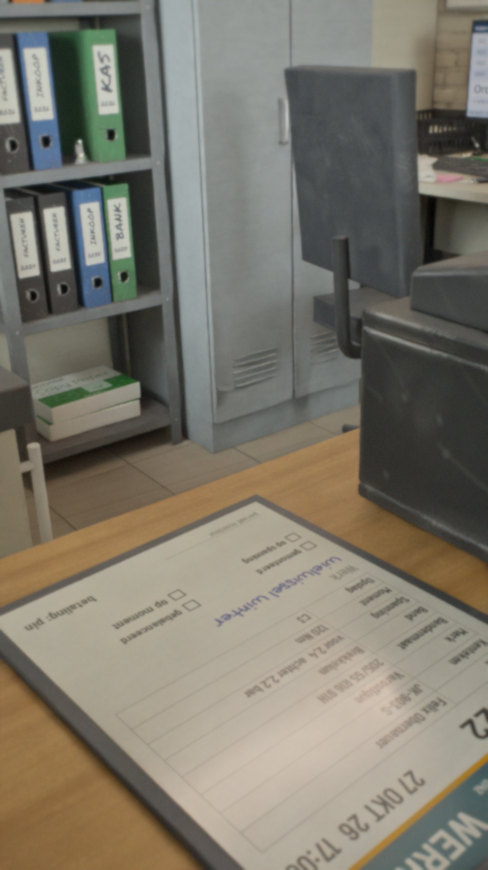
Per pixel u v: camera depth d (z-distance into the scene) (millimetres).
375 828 267
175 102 2348
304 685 326
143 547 418
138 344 2895
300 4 2342
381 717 310
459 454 386
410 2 3212
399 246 1856
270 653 344
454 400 380
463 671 331
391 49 3230
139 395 2718
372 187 1876
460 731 303
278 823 270
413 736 301
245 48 2286
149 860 265
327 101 1930
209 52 2228
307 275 2662
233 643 350
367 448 435
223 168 2363
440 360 380
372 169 1856
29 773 298
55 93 2451
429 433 397
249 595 379
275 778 286
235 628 359
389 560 408
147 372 2898
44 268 2367
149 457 2691
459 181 2570
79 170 2287
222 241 2437
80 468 2635
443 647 344
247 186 2428
